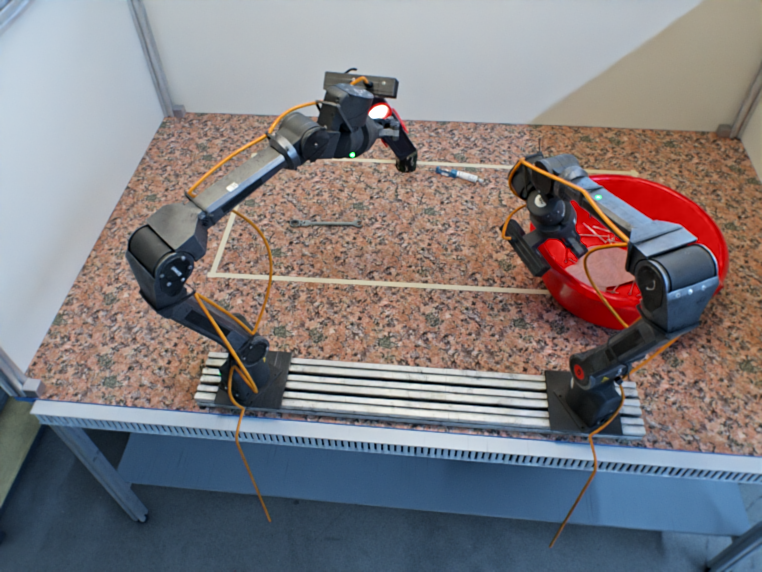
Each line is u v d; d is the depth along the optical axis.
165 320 1.334
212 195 0.859
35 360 1.275
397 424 1.156
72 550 1.735
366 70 1.684
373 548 1.716
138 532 1.763
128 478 1.630
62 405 1.207
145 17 1.620
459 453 1.138
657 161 1.636
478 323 1.304
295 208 1.556
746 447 1.105
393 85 1.004
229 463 1.650
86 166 1.436
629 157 1.650
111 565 1.705
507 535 1.729
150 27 1.647
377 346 1.274
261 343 1.073
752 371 1.208
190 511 1.799
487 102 1.720
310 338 1.292
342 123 0.935
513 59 1.616
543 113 1.728
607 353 0.965
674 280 0.768
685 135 1.706
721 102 1.645
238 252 1.461
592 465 1.127
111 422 1.195
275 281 1.398
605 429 1.098
